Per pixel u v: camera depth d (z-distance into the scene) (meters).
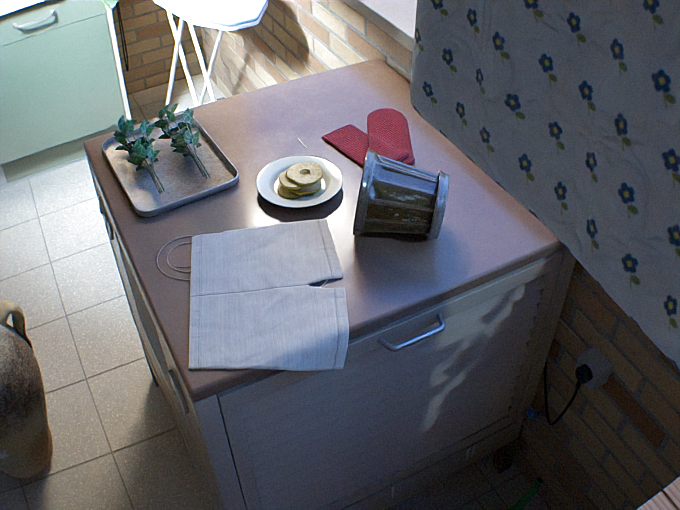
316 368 1.137
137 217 1.364
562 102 0.622
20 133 2.720
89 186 2.878
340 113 1.629
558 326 1.543
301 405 1.232
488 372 1.513
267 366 1.102
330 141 1.533
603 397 1.464
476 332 1.384
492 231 1.330
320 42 2.191
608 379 1.429
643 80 0.513
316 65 2.273
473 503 1.850
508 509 1.672
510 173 0.717
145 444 1.986
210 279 1.233
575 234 0.650
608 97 0.562
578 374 1.427
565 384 1.587
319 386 1.218
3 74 2.523
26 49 2.513
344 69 1.784
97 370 2.181
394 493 1.647
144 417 2.056
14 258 2.560
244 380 1.106
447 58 0.747
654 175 0.538
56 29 2.531
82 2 2.518
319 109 1.642
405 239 1.314
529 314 1.433
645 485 1.399
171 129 1.492
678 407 1.241
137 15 3.185
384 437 1.454
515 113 0.680
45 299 2.405
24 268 2.520
